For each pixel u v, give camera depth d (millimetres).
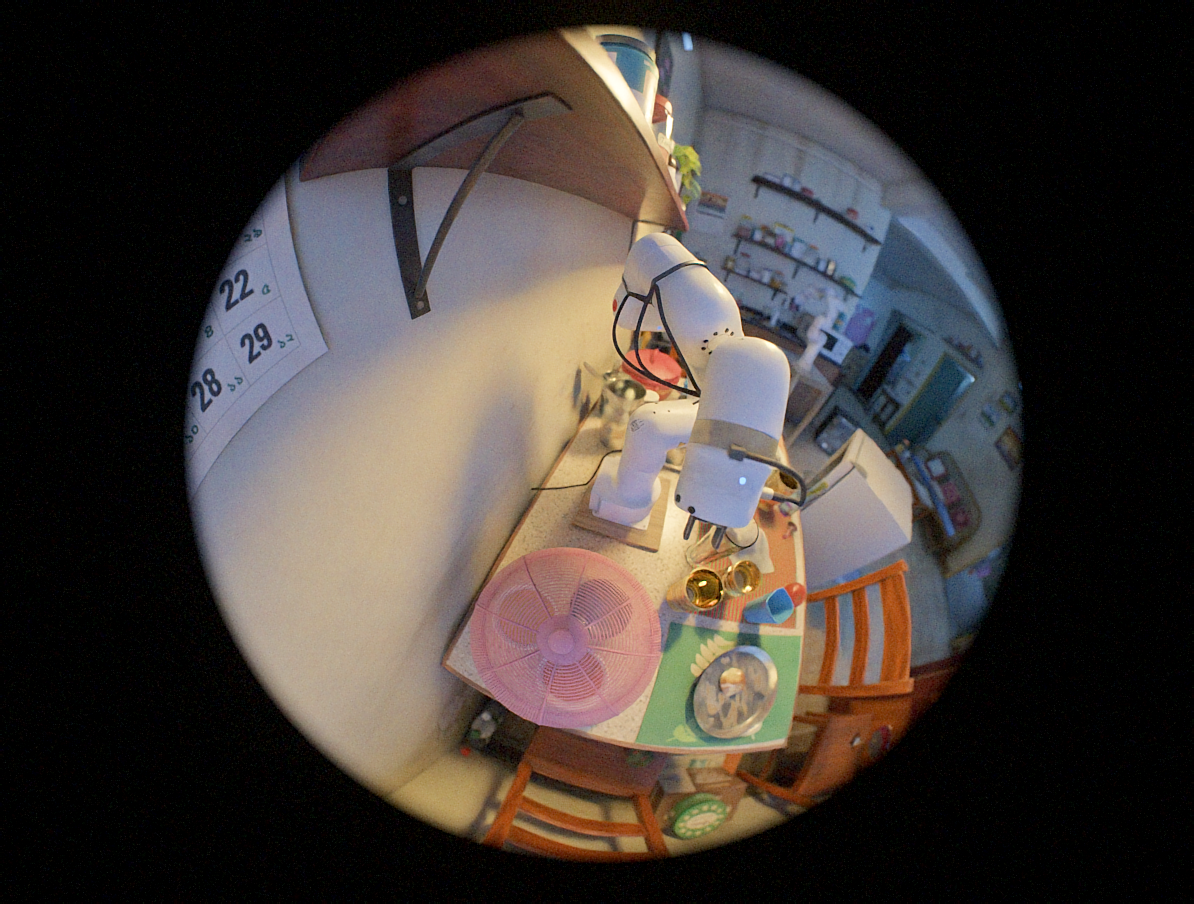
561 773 246
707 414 173
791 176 802
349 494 134
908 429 2273
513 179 155
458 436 268
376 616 159
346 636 111
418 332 164
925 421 1945
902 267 1330
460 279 180
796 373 1291
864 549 561
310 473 94
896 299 2083
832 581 1033
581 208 297
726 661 314
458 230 144
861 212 703
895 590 275
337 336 93
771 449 151
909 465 1475
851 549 618
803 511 835
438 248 108
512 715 565
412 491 213
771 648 321
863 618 333
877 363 3064
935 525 1154
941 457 1277
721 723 221
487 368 280
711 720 229
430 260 114
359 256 79
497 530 444
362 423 137
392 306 127
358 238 70
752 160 898
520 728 525
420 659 233
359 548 146
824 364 1650
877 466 622
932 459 1455
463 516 320
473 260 181
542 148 88
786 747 351
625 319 324
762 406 147
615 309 329
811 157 592
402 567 207
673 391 910
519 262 245
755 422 148
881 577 342
